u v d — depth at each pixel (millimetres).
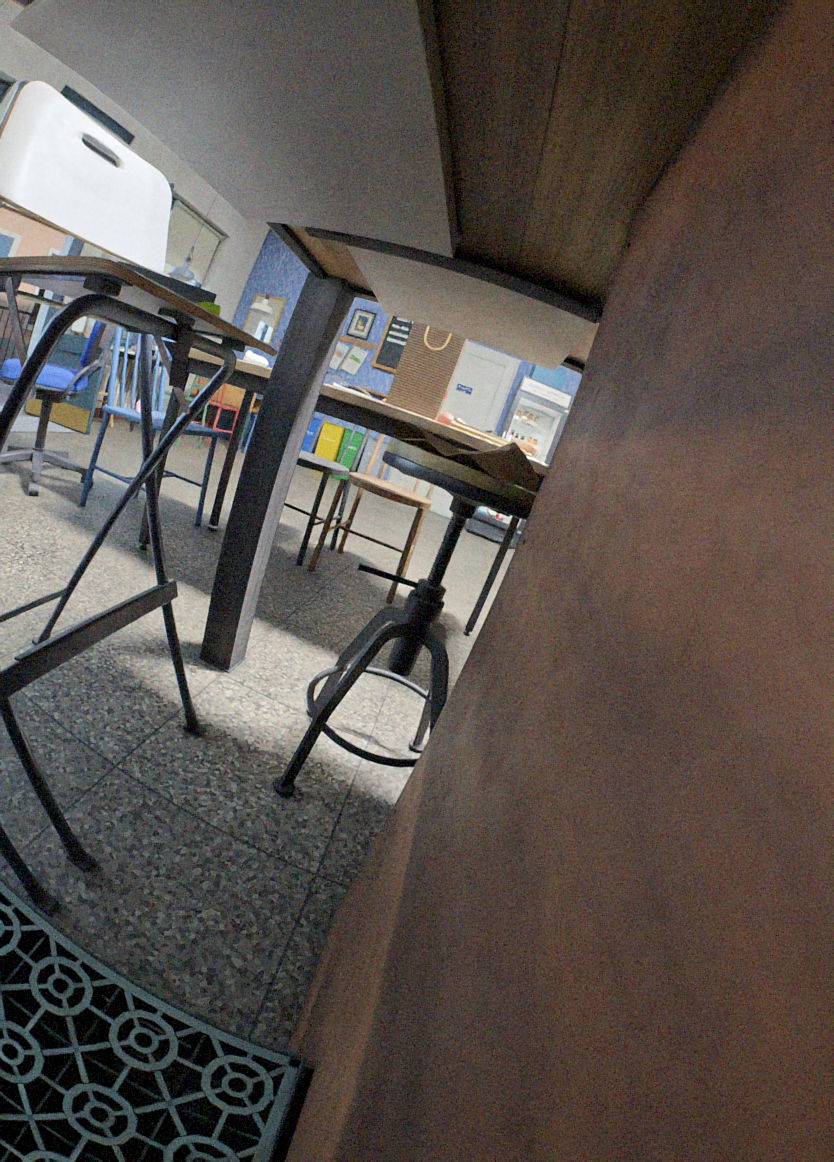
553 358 730
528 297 513
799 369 66
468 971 103
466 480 563
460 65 178
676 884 55
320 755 860
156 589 655
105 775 573
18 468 1624
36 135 236
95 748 612
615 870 74
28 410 2737
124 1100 80
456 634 1803
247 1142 120
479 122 241
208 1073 131
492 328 702
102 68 143
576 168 258
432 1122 53
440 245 447
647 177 228
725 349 104
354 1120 79
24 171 251
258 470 887
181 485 2434
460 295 599
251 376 1244
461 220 426
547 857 104
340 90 201
